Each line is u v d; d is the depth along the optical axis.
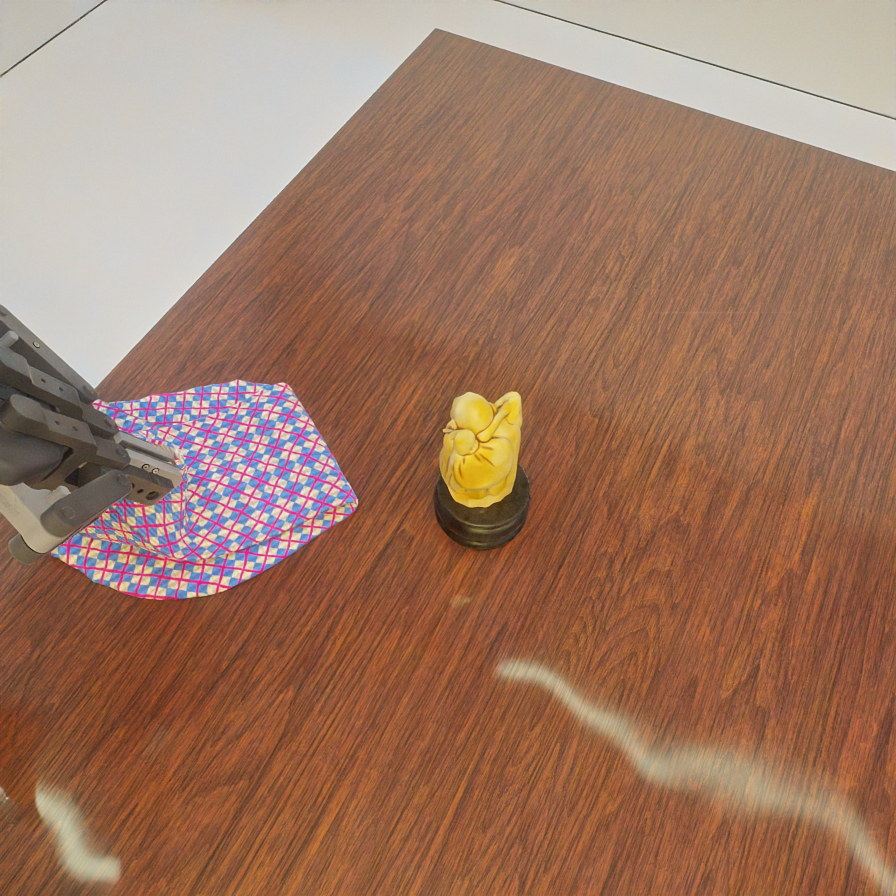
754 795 0.398
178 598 0.442
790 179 0.641
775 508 0.484
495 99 0.687
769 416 0.519
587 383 0.530
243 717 0.412
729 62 0.714
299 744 0.406
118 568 0.448
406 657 0.430
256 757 0.402
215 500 0.463
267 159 0.640
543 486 0.488
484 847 0.383
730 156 0.655
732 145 0.662
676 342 0.550
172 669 0.424
